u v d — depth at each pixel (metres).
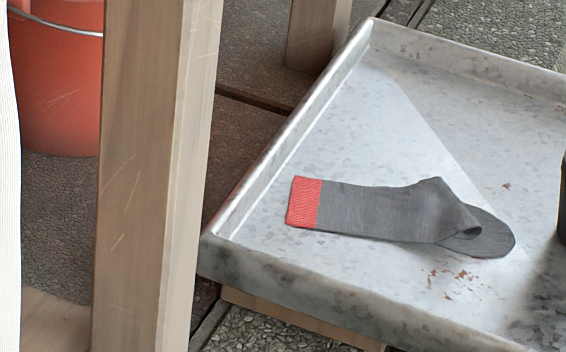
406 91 1.303
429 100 1.295
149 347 0.756
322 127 1.238
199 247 1.058
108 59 0.658
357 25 1.343
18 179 0.356
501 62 1.316
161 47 0.642
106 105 0.674
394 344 1.033
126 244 0.720
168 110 0.661
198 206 0.736
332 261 1.090
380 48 1.358
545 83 1.309
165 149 0.675
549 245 1.139
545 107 1.308
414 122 1.262
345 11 1.365
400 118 1.265
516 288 1.089
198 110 0.683
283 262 1.038
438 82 1.322
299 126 1.201
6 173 0.351
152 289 0.731
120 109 0.672
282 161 1.183
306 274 1.032
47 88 1.180
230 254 1.048
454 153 1.229
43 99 1.190
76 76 1.170
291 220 1.122
